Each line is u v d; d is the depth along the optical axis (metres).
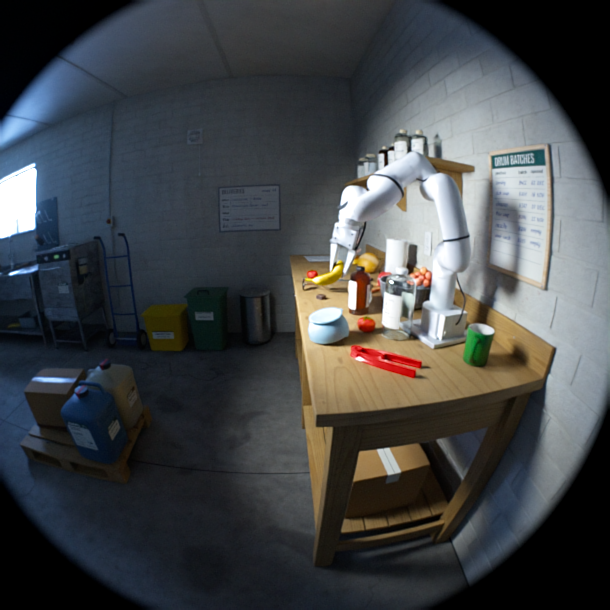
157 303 3.089
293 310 3.138
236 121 2.553
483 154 0.803
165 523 1.014
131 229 2.842
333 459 0.631
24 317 2.742
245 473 1.387
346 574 0.793
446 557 0.764
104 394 1.274
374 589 0.699
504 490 0.637
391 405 0.569
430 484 1.026
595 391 0.371
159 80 2.170
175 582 0.714
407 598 0.619
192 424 1.758
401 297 0.821
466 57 0.686
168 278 3.014
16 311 3.081
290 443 1.620
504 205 0.731
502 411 0.649
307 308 1.167
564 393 0.484
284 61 2.090
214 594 0.690
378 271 1.828
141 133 2.533
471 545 0.698
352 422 0.567
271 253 2.960
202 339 2.757
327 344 0.860
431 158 0.869
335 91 2.463
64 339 2.617
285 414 1.888
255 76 2.399
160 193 2.749
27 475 1.009
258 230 2.875
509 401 0.636
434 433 0.652
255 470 1.411
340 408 0.573
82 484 1.111
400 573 0.750
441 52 0.831
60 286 2.391
